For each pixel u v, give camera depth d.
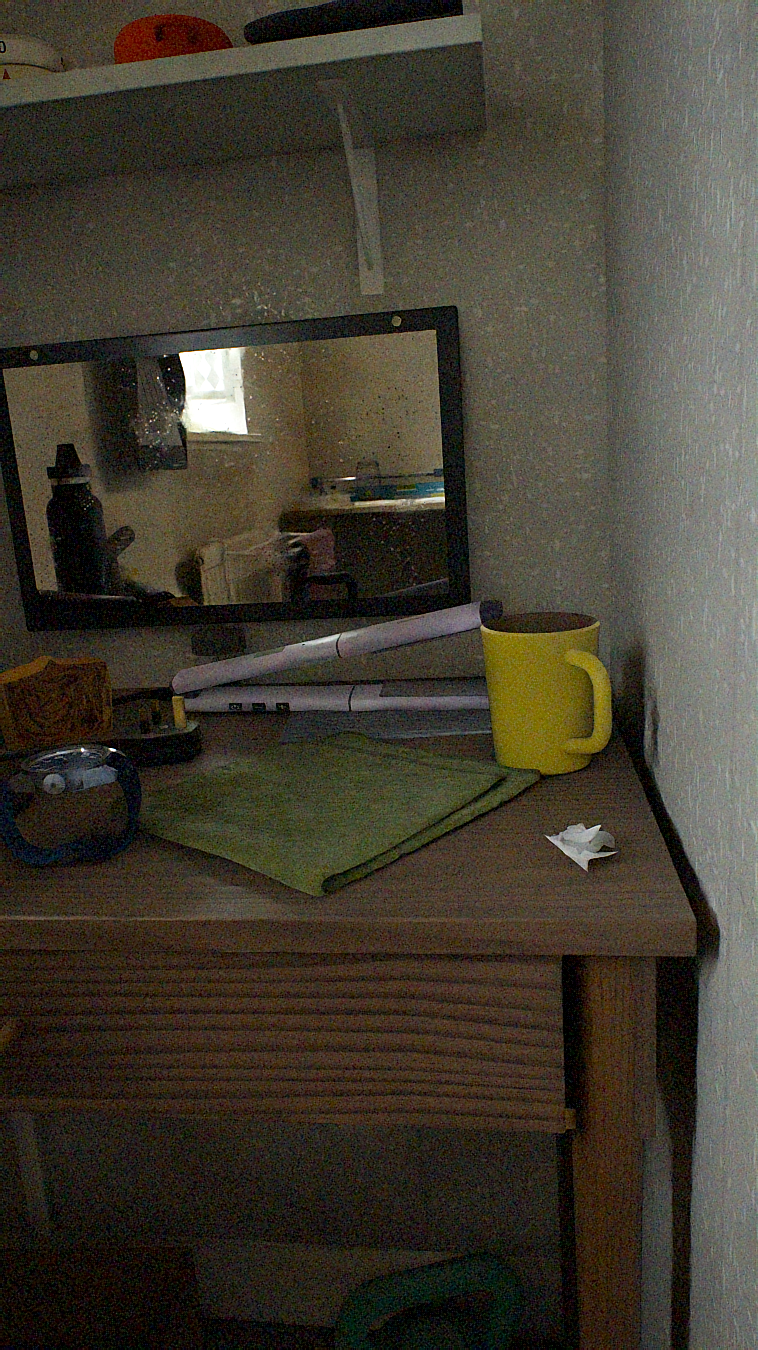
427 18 0.579
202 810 0.518
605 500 0.773
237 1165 0.991
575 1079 0.444
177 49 0.624
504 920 0.392
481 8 0.699
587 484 0.772
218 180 0.754
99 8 0.736
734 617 0.348
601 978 0.422
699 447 0.400
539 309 0.744
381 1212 0.979
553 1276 0.955
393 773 0.556
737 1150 0.375
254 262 0.766
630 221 0.584
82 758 0.479
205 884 0.445
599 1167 0.447
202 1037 0.444
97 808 0.557
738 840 0.355
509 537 0.791
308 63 0.574
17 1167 1.033
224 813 0.511
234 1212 1.006
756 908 0.331
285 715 0.733
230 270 0.770
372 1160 0.965
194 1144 0.992
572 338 0.746
